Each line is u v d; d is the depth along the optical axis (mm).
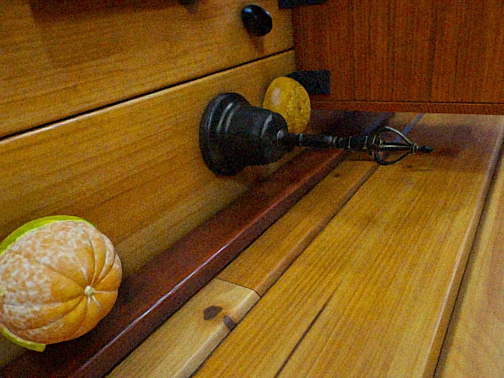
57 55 257
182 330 291
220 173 399
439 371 239
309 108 476
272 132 363
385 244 360
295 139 361
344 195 459
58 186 269
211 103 379
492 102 408
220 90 394
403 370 239
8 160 241
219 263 343
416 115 707
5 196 242
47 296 207
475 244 349
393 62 444
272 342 271
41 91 251
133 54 304
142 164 326
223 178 416
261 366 254
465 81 413
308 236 390
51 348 261
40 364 249
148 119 325
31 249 213
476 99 415
